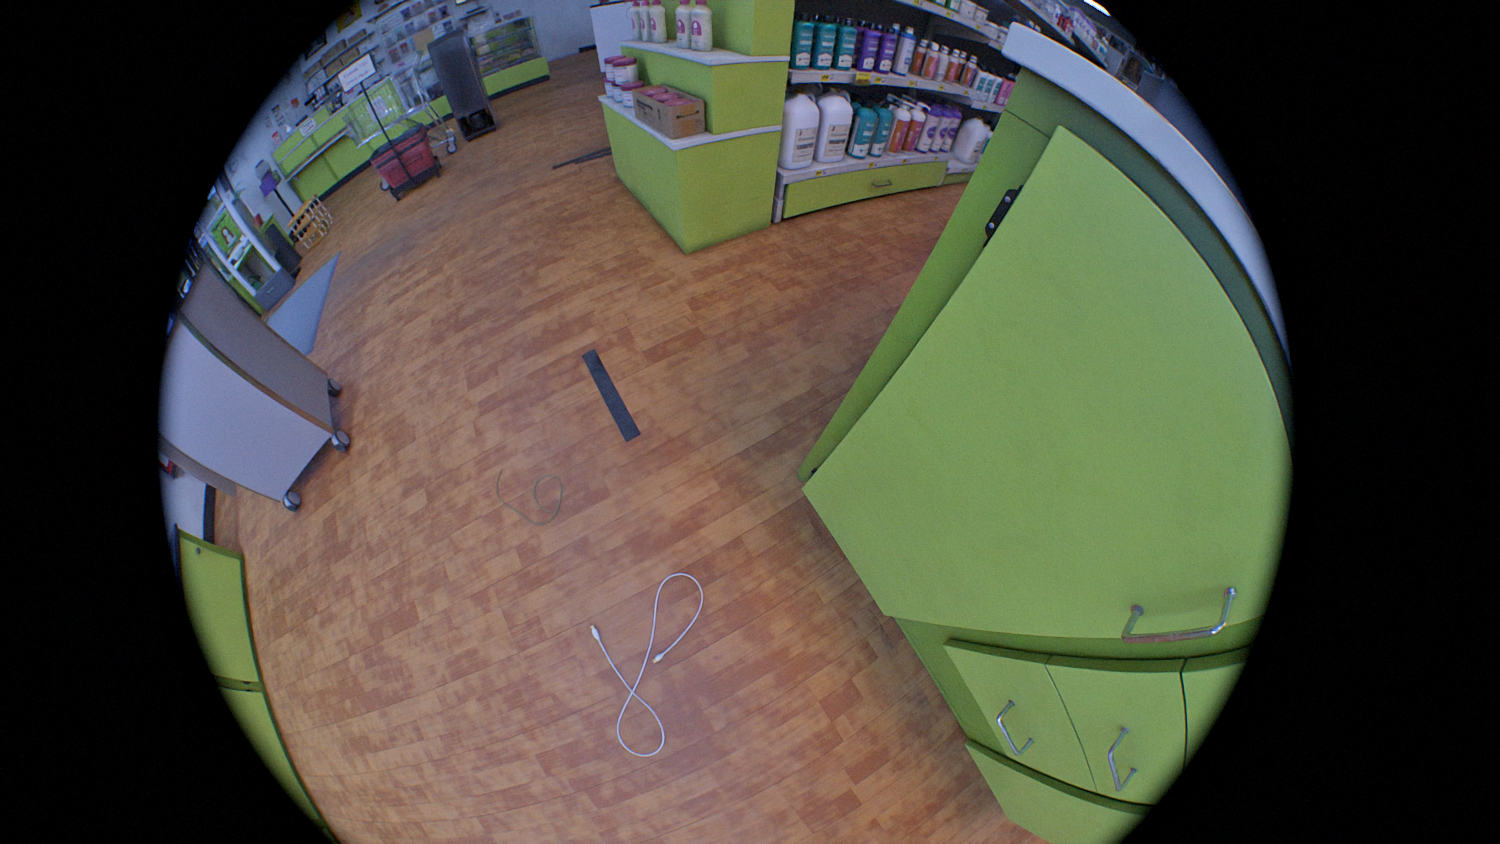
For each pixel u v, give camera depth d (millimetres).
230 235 681
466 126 2064
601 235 1325
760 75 759
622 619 756
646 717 662
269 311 1342
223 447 440
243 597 574
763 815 558
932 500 384
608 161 1640
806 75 810
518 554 809
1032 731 315
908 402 352
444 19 2060
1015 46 85
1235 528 72
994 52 1137
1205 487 97
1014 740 362
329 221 1751
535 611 752
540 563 802
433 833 422
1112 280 125
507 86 2663
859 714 662
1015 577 294
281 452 674
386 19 1370
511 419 968
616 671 701
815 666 715
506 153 1824
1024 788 349
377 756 504
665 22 783
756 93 810
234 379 426
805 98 927
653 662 717
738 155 987
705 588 791
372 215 1672
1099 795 178
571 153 1723
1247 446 63
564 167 1637
